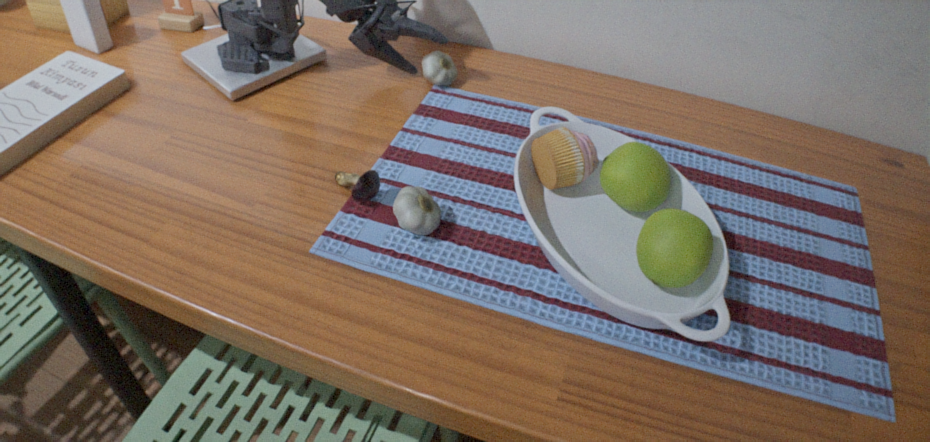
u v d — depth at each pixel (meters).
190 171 0.663
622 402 0.461
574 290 0.542
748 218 0.613
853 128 0.738
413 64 0.837
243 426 0.756
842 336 0.498
